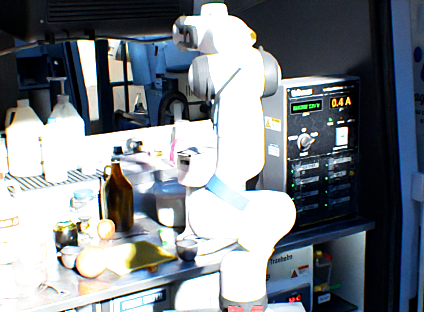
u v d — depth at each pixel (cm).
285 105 240.0
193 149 238.7
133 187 274.9
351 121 256.7
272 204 163.1
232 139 158.1
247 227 162.5
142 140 316.1
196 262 230.4
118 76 991.6
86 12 239.2
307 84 243.4
